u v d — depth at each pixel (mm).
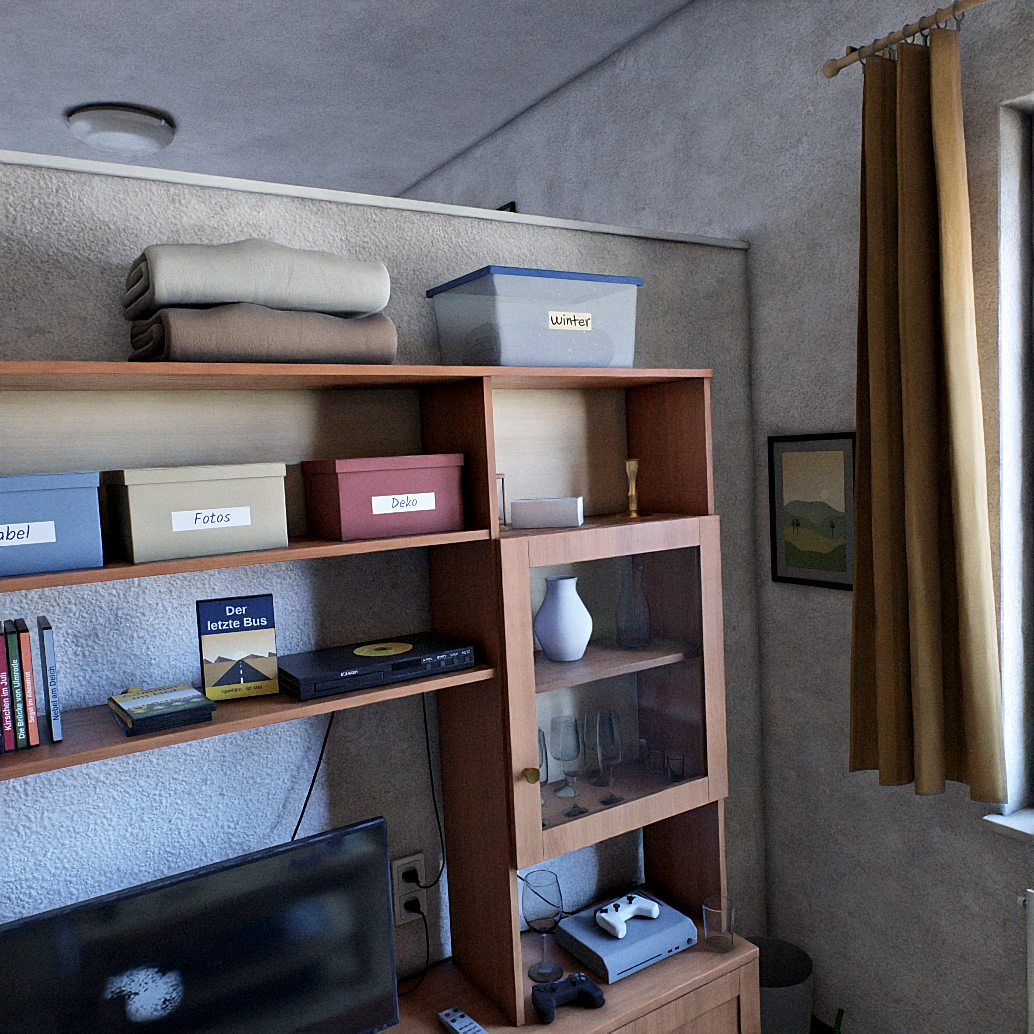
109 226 1619
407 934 2009
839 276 2263
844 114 2211
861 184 2031
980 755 1917
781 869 2602
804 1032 2364
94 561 1387
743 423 2535
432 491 1705
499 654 1744
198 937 1533
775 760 2586
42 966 1403
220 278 1436
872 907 2340
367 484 1633
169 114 3250
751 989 2037
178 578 1708
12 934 1378
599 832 1876
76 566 1374
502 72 3034
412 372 1607
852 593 2310
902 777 2041
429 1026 1819
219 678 1589
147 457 1645
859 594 2111
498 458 2061
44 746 1384
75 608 1612
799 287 2372
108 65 2835
